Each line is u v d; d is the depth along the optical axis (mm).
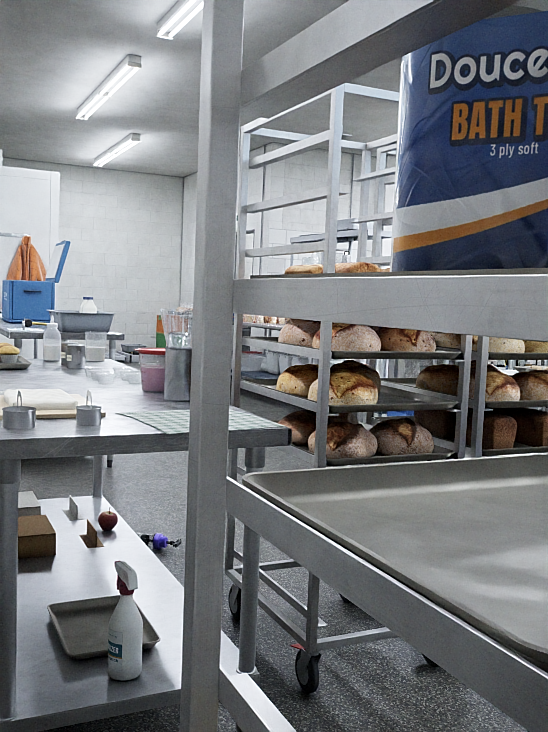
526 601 418
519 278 305
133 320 13689
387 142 2691
